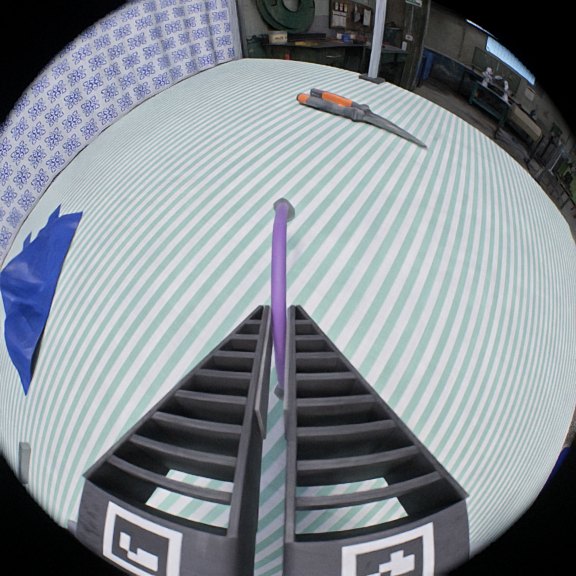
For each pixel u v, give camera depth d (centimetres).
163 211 23.9
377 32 25.3
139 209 24.5
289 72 42.6
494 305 18.3
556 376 13.2
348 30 118.6
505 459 11.2
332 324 18.6
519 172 29.4
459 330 17.7
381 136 28.6
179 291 20.1
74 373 17.0
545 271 19.5
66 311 19.7
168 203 24.4
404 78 185.9
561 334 15.4
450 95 270.1
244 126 30.0
